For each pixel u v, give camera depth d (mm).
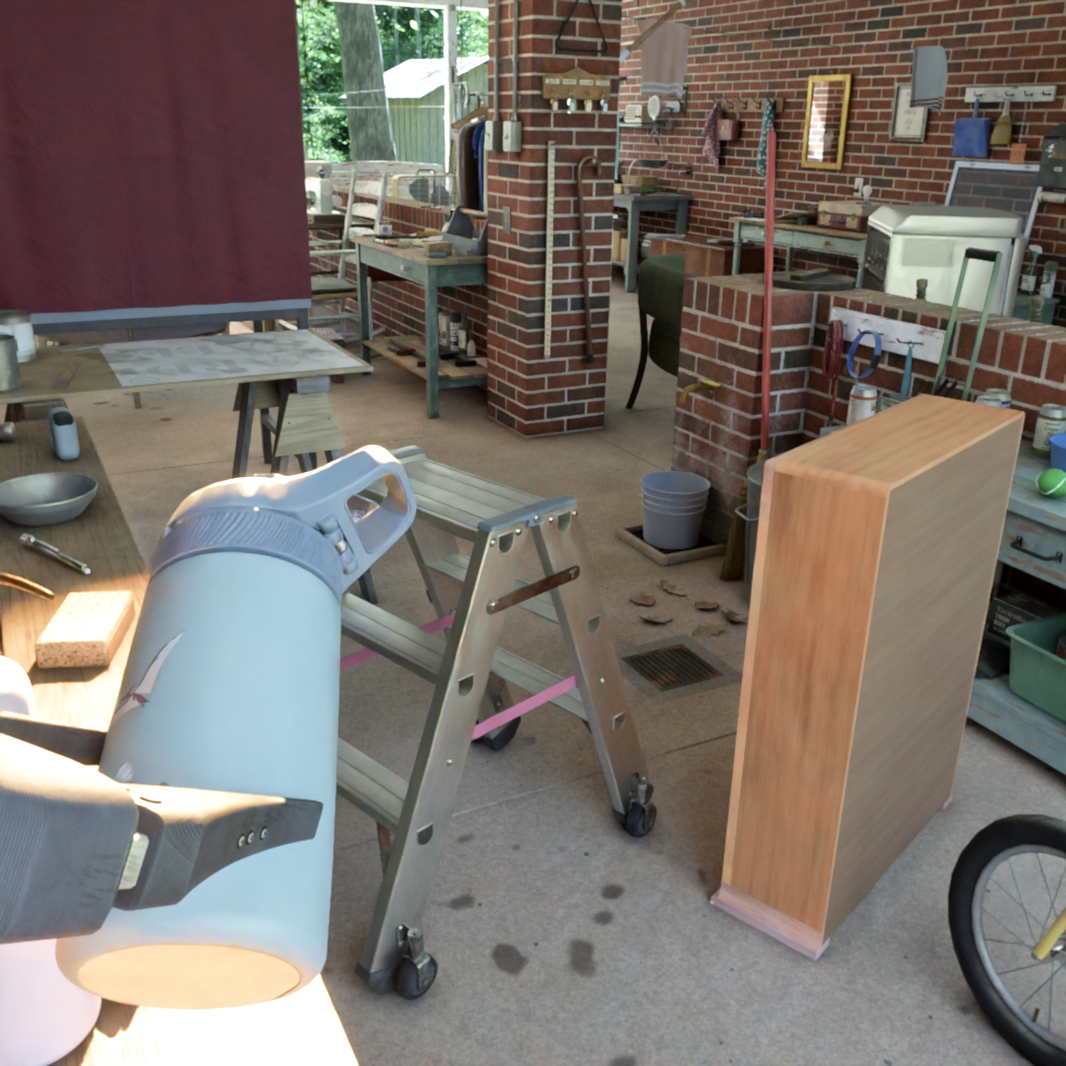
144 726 299
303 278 3481
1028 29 5939
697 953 1842
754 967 1814
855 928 1906
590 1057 1633
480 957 1824
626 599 3207
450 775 1710
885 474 1572
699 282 3471
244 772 290
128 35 3026
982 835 1690
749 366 3307
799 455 1655
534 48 4232
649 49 4904
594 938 1871
